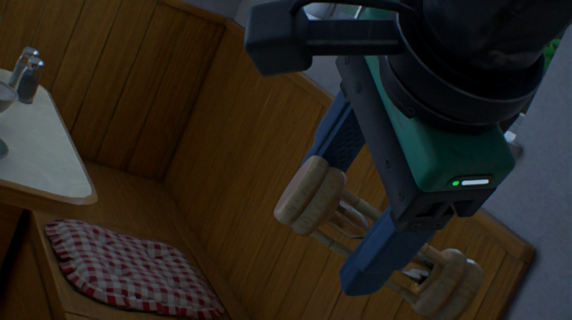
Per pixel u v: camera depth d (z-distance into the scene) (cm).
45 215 226.4
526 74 35.7
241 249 230.8
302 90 226.3
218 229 245.2
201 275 231.3
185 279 215.9
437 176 35.0
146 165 285.6
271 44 33.4
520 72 35.6
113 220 242.0
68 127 274.4
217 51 279.7
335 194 42.6
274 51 33.6
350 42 34.2
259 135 239.7
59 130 182.9
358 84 39.3
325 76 222.4
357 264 41.5
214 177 256.5
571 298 138.7
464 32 32.7
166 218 260.1
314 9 249.7
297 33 33.3
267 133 236.1
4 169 150.5
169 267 219.3
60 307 187.1
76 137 276.1
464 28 32.7
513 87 35.0
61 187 153.5
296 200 42.5
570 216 143.4
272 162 229.4
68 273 199.6
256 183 233.7
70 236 212.4
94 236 219.5
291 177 219.2
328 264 195.1
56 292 192.1
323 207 42.5
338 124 42.6
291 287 205.4
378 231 39.8
